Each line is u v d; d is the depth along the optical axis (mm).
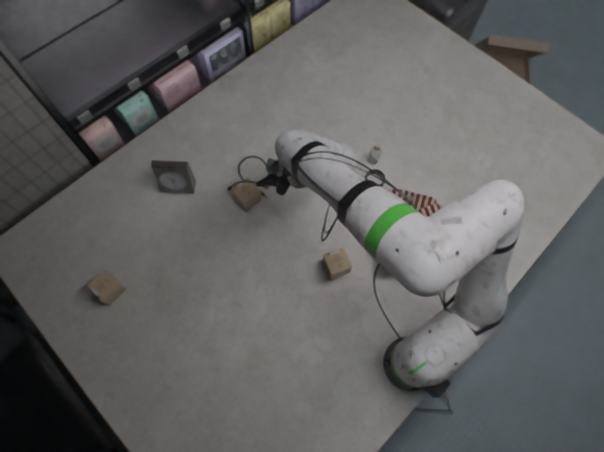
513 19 2882
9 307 1992
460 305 1038
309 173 937
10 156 1468
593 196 2357
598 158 1540
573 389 1956
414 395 1212
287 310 1299
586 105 2608
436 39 1748
